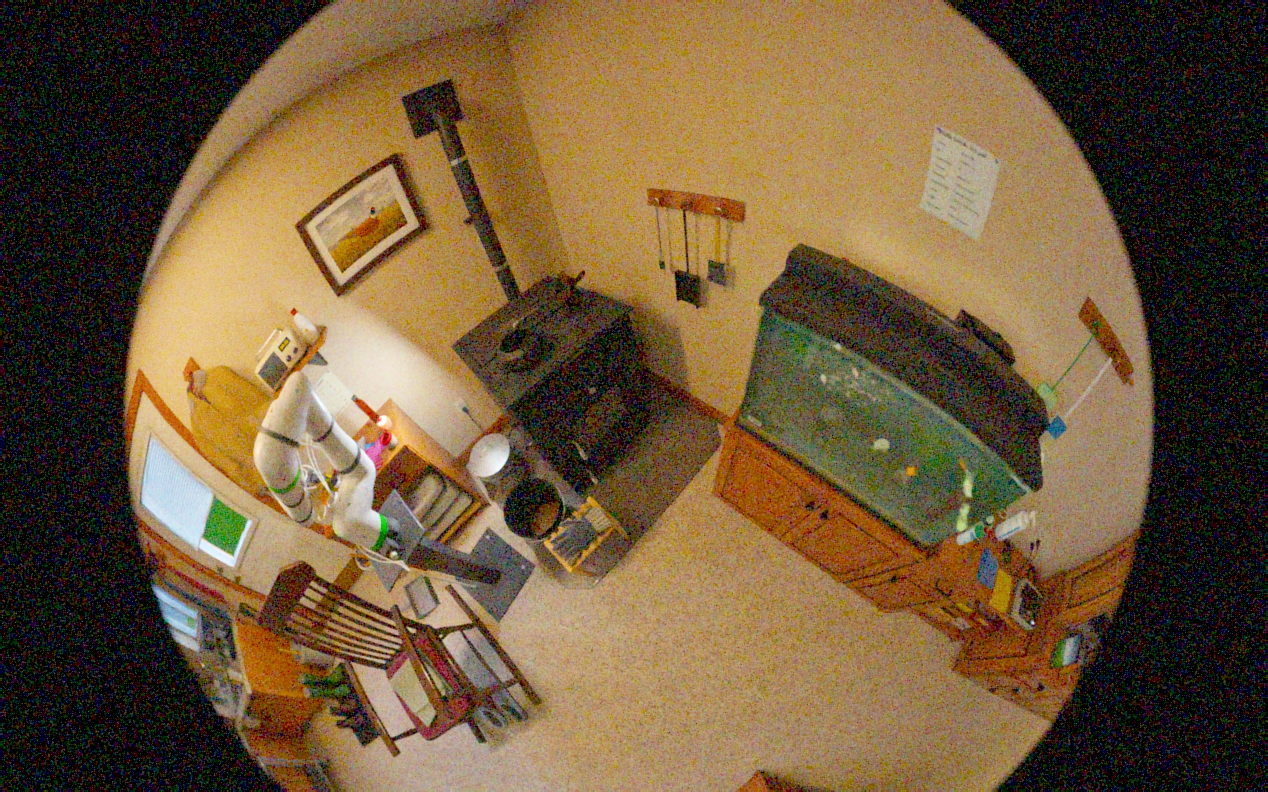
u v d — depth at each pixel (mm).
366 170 559
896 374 411
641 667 1074
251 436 518
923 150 265
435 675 694
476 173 960
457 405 1593
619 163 913
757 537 1364
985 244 284
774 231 760
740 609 1176
